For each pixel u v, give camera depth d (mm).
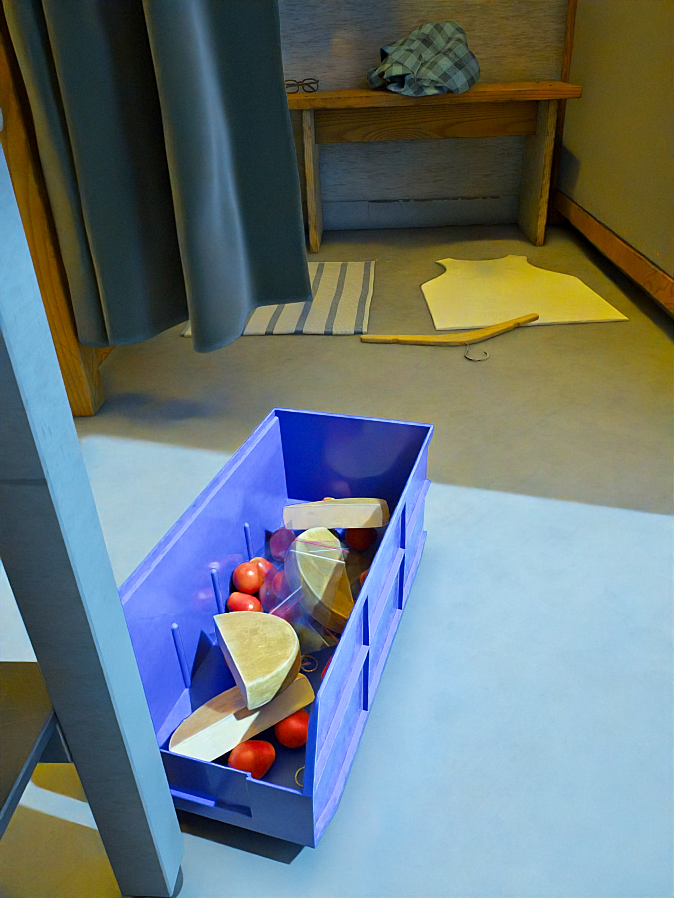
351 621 572
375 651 721
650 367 1399
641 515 976
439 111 2166
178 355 1555
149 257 1160
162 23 913
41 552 374
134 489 1087
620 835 590
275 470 921
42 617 398
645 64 1616
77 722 443
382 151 2409
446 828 601
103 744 453
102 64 989
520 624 805
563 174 2317
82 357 1259
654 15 1560
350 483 928
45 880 577
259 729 650
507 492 1038
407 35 2235
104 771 467
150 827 497
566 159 2278
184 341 1628
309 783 520
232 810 567
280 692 646
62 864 588
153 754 502
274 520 934
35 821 622
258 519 883
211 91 1062
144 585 645
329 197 2491
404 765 655
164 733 693
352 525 829
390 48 2144
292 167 1172
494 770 647
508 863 574
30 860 592
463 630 801
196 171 1006
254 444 852
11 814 389
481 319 1662
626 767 644
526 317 1624
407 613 828
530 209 2281
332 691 563
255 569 814
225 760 664
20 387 325
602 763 648
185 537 709
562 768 646
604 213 1918
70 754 462
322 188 2477
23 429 336
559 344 1521
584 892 552
